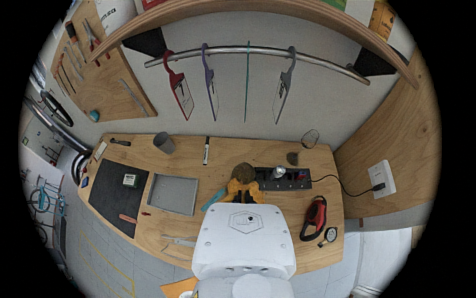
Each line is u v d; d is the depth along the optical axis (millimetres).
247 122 442
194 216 343
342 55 157
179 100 249
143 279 561
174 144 506
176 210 350
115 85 276
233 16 151
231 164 442
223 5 82
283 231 92
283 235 85
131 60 223
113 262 578
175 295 166
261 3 67
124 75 249
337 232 251
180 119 463
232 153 467
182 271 721
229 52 167
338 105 290
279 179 334
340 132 398
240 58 239
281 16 135
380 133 209
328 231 252
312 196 347
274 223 104
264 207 138
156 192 385
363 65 134
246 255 65
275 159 441
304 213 319
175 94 229
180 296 163
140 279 549
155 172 408
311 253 233
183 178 416
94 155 502
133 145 521
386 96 166
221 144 492
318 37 148
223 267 51
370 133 260
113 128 576
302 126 416
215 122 462
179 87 239
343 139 434
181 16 113
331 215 294
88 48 117
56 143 1577
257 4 74
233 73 278
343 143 432
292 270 52
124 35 77
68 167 1407
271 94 320
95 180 399
